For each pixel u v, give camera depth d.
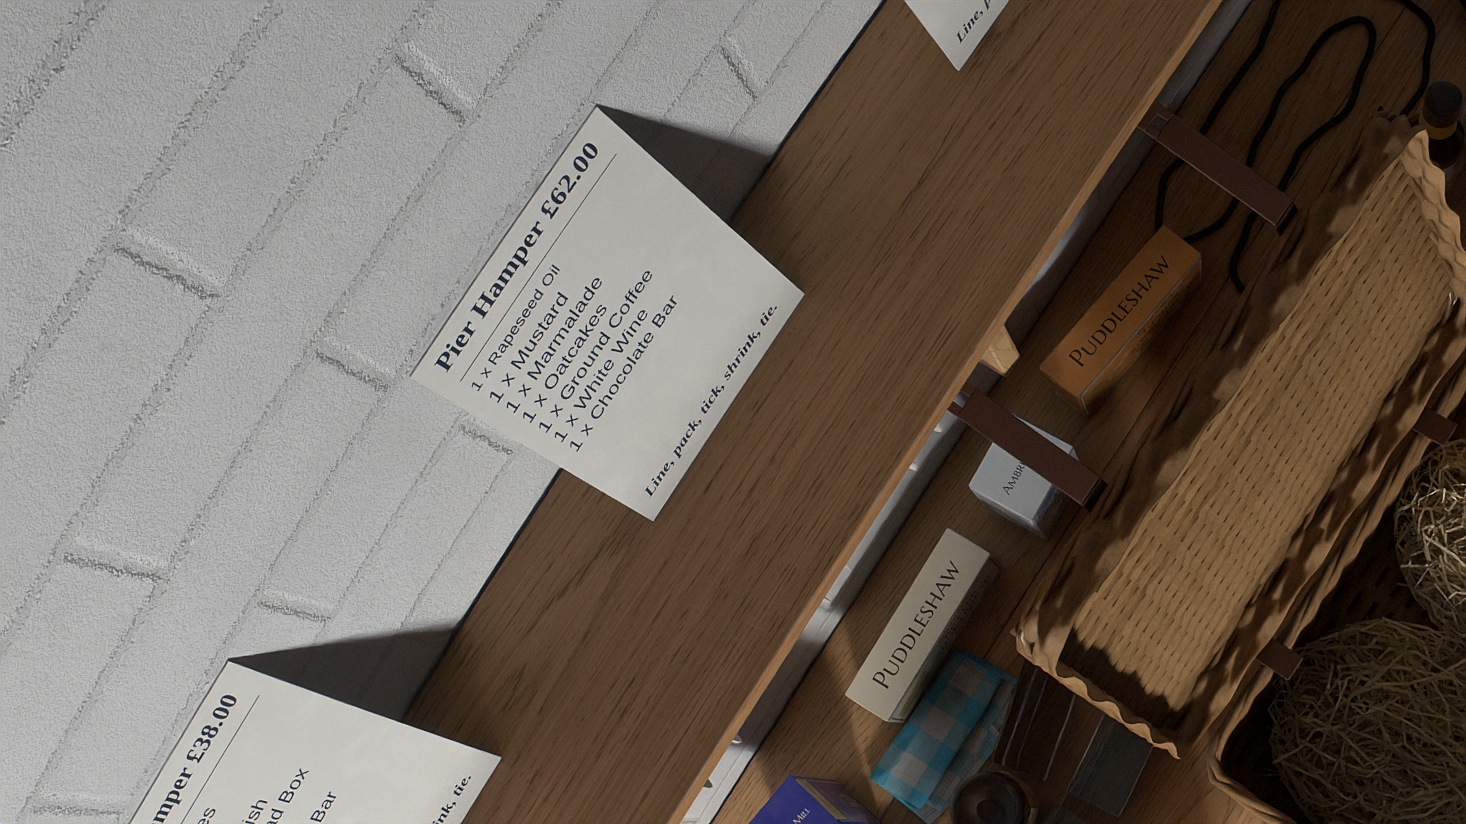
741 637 0.977
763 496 0.993
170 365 0.636
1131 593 1.310
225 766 0.796
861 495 0.993
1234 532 1.407
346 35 0.633
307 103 0.633
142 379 0.624
